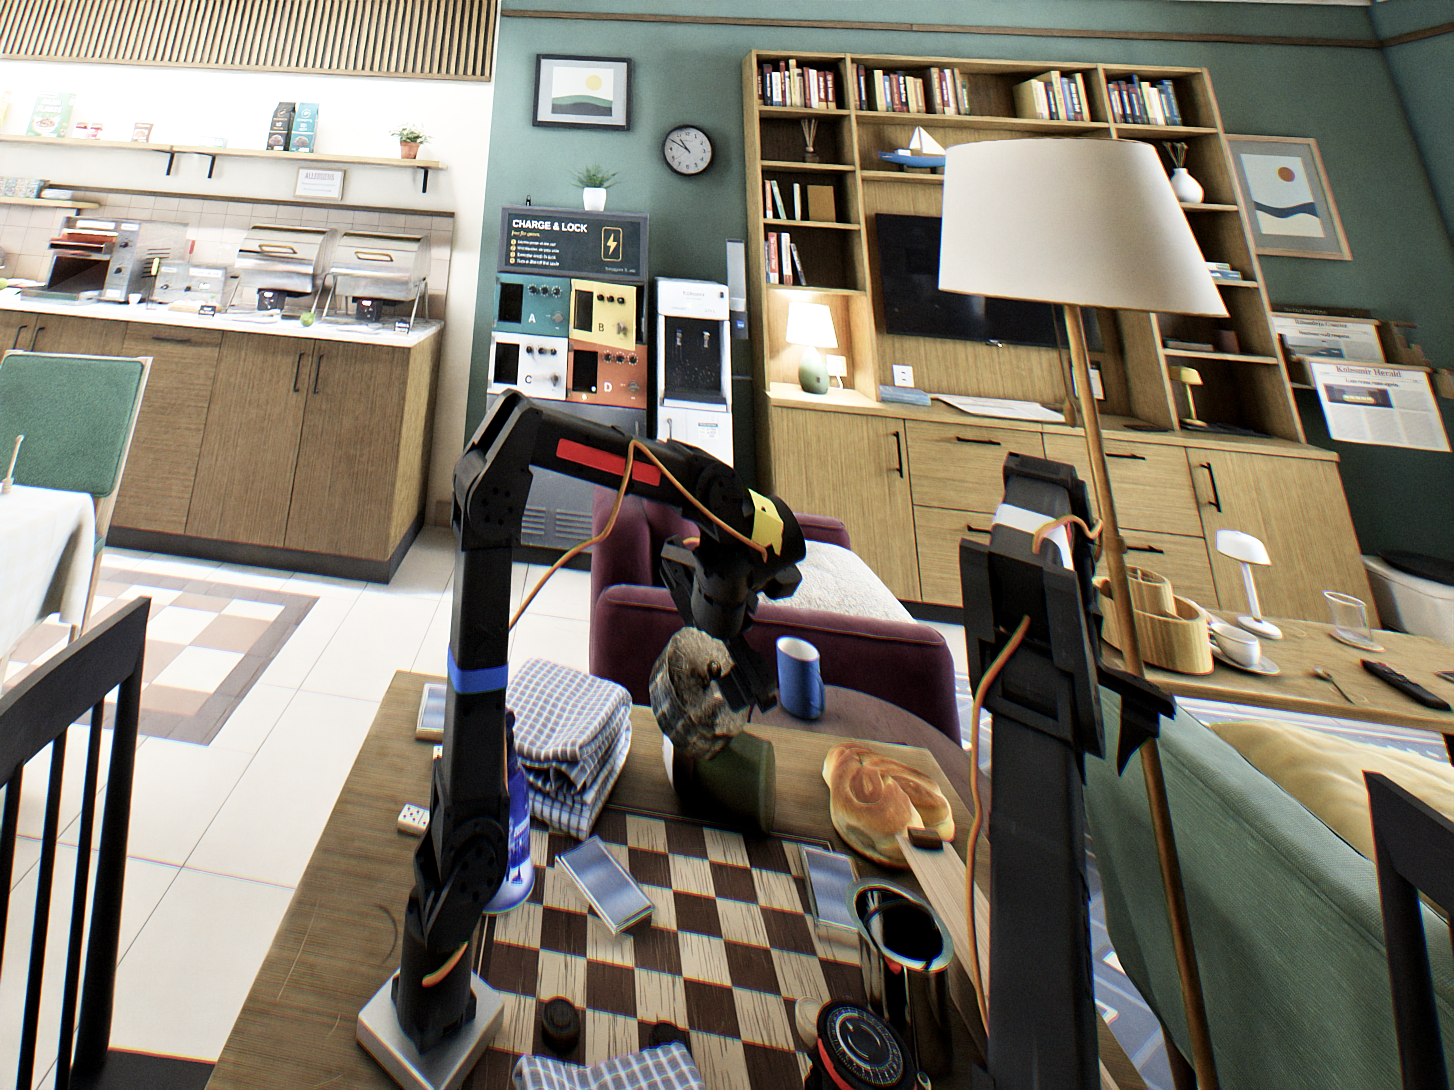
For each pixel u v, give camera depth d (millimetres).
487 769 604
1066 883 464
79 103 4183
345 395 2884
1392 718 1590
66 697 773
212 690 2040
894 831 749
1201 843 1087
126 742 850
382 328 3028
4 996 1224
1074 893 461
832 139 3665
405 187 3819
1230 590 2623
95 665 813
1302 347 3103
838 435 2914
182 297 3404
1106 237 1018
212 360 2982
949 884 685
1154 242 1008
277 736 1880
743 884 713
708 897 696
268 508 2774
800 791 842
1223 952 1043
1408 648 1886
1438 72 3318
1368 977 854
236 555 2789
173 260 3674
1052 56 3711
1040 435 2844
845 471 2869
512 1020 575
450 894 563
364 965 609
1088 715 527
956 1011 607
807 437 2922
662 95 3848
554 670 928
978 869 751
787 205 3577
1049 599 567
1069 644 549
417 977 554
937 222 3395
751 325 3405
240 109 4068
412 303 3600
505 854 587
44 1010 1208
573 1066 546
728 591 710
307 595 2588
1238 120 3515
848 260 3415
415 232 3719
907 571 2739
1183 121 3455
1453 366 3090
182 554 2809
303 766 1784
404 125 3937
